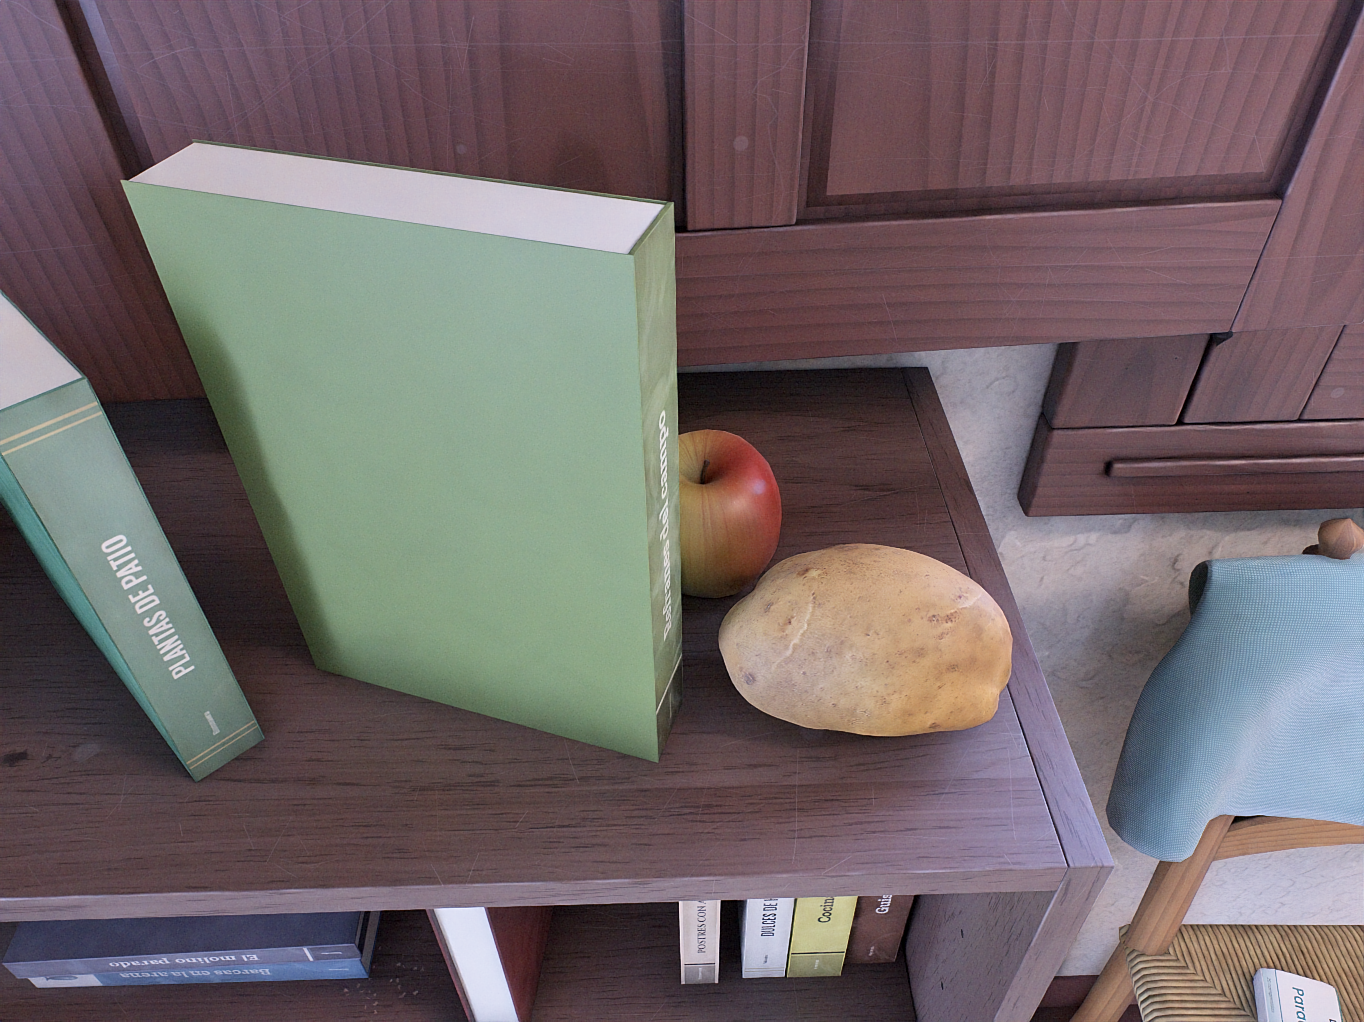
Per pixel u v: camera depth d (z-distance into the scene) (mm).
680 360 511
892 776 407
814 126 444
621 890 380
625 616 357
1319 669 661
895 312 504
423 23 397
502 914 538
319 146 425
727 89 423
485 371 302
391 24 396
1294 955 908
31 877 379
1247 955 908
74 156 416
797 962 632
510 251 271
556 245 265
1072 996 1279
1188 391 629
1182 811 708
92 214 433
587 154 439
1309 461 655
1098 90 441
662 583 359
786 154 444
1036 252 489
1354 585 637
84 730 430
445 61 408
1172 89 444
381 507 362
